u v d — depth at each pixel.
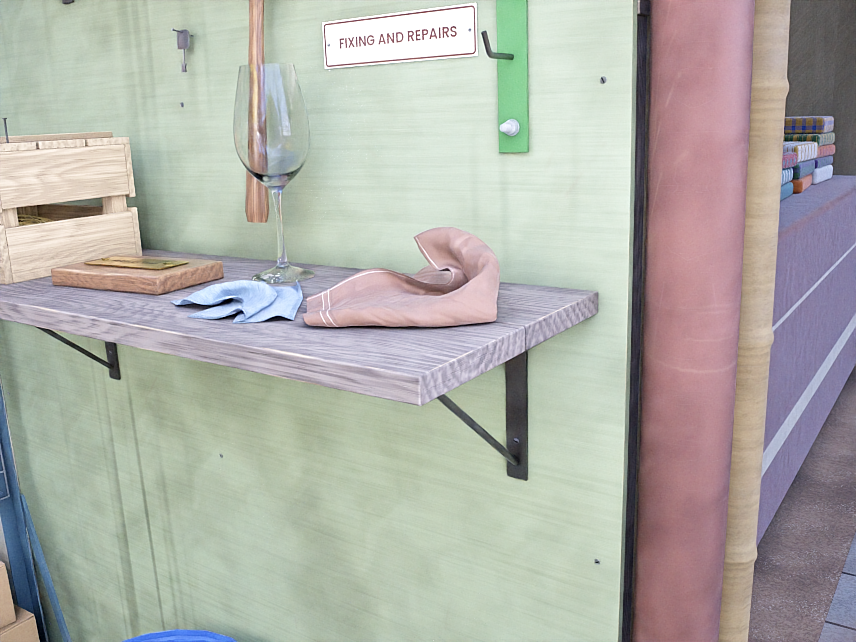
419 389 0.544
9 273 0.927
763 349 1.011
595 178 0.757
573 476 0.841
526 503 0.883
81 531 1.457
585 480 0.834
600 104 0.739
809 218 2.034
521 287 0.807
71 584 1.526
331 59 0.900
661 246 0.725
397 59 0.851
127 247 1.054
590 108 0.745
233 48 0.983
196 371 1.160
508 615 0.931
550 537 0.874
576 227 0.779
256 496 1.145
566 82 0.752
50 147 0.951
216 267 0.900
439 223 0.868
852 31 3.195
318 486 1.066
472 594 0.955
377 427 0.983
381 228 0.913
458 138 0.831
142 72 1.088
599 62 0.730
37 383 1.430
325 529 1.077
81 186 0.990
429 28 0.821
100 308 0.782
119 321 0.726
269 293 0.762
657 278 0.735
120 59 1.108
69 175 0.976
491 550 0.925
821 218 2.162
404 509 0.988
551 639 0.904
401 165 0.879
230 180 1.035
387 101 0.871
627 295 0.765
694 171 0.692
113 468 1.346
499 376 0.867
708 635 0.805
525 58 0.765
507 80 0.780
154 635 1.195
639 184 0.763
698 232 0.703
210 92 1.021
